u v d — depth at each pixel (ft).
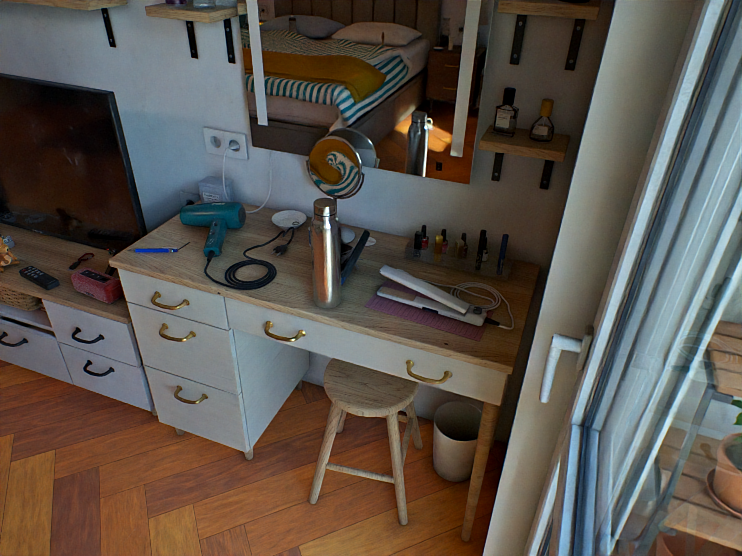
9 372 7.355
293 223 5.725
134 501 5.819
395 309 4.542
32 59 6.202
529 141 4.356
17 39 6.134
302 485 6.014
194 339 5.290
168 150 6.156
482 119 4.705
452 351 4.144
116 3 5.270
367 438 6.564
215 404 5.722
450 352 4.152
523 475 3.760
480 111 4.677
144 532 5.539
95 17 5.615
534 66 4.348
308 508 5.789
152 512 5.719
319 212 4.089
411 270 5.055
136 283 5.174
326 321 4.465
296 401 7.027
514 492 3.879
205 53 5.362
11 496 5.849
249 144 5.715
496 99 4.580
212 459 6.271
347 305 4.584
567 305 2.973
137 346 5.931
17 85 5.501
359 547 5.453
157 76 5.704
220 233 5.237
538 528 3.381
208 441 6.478
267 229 5.632
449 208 5.247
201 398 5.662
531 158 4.722
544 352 3.183
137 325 5.510
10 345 6.501
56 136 5.668
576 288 2.902
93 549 5.390
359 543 5.486
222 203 5.471
